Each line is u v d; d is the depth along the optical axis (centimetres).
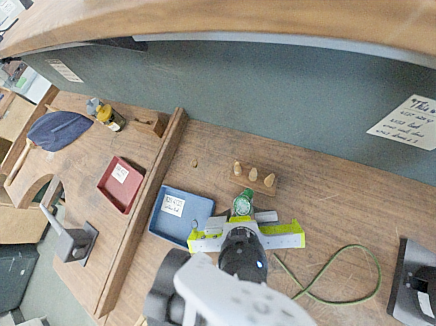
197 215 35.2
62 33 13.3
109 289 29.5
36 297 133.9
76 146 55.4
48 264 144.4
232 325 5.1
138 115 45.4
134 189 41.7
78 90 65.7
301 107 25.5
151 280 32.7
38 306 129.9
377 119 20.8
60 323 119.7
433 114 15.8
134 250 35.1
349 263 26.0
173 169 41.5
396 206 27.0
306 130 30.1
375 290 23.3
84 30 12.0
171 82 34.1
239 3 6.7
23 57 54.5
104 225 40.3
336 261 26.6
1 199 117.6
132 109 54.7
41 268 144.7
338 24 5.8
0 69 119.4
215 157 39.9
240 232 16.2
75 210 44.5
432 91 14.1
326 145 31.5
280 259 28.9
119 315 31.3
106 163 48.2
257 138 39.2
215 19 7.8
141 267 34.1
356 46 12.9
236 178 34.8
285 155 36.0
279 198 32.9
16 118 113.9
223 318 5.4
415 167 24.9
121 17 9.7
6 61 32.3
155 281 11.0
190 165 40.8
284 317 6.1
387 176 29.2
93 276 35.8
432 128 17.3
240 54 21.5
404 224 25.7
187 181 39.3
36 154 61.5
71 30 12.5
